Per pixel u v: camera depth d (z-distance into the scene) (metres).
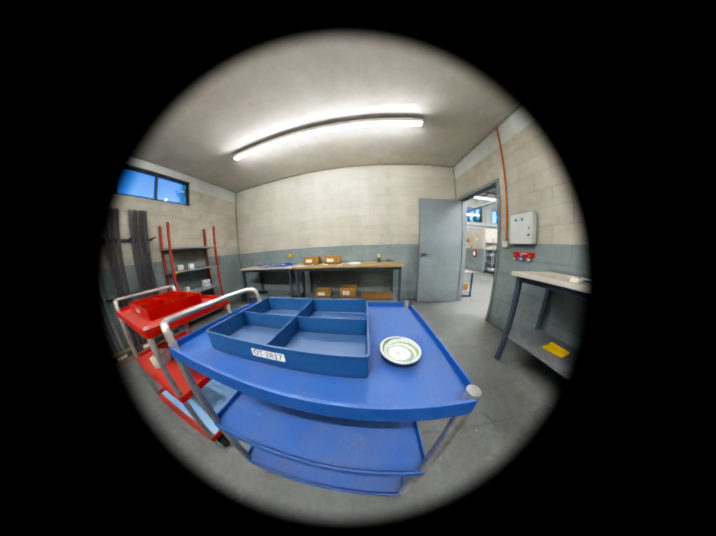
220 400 0.670
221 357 0.279
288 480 0.395
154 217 1.344
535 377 0.664
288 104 1.067
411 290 2.882
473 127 1.179
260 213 3.032
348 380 0.242
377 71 0.746
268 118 1.203
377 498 0.326
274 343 0.295
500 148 1.100
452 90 0.789
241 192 2.995
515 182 1.060
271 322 0.428
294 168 2.466
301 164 2.359
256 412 0.408
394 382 0.229
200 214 2.174
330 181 2.679
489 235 5.267
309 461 0.260
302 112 1.210
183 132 0.945
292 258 3.131
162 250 1.498
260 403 0.449
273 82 0.777
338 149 2.005
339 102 1.115
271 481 0.377
